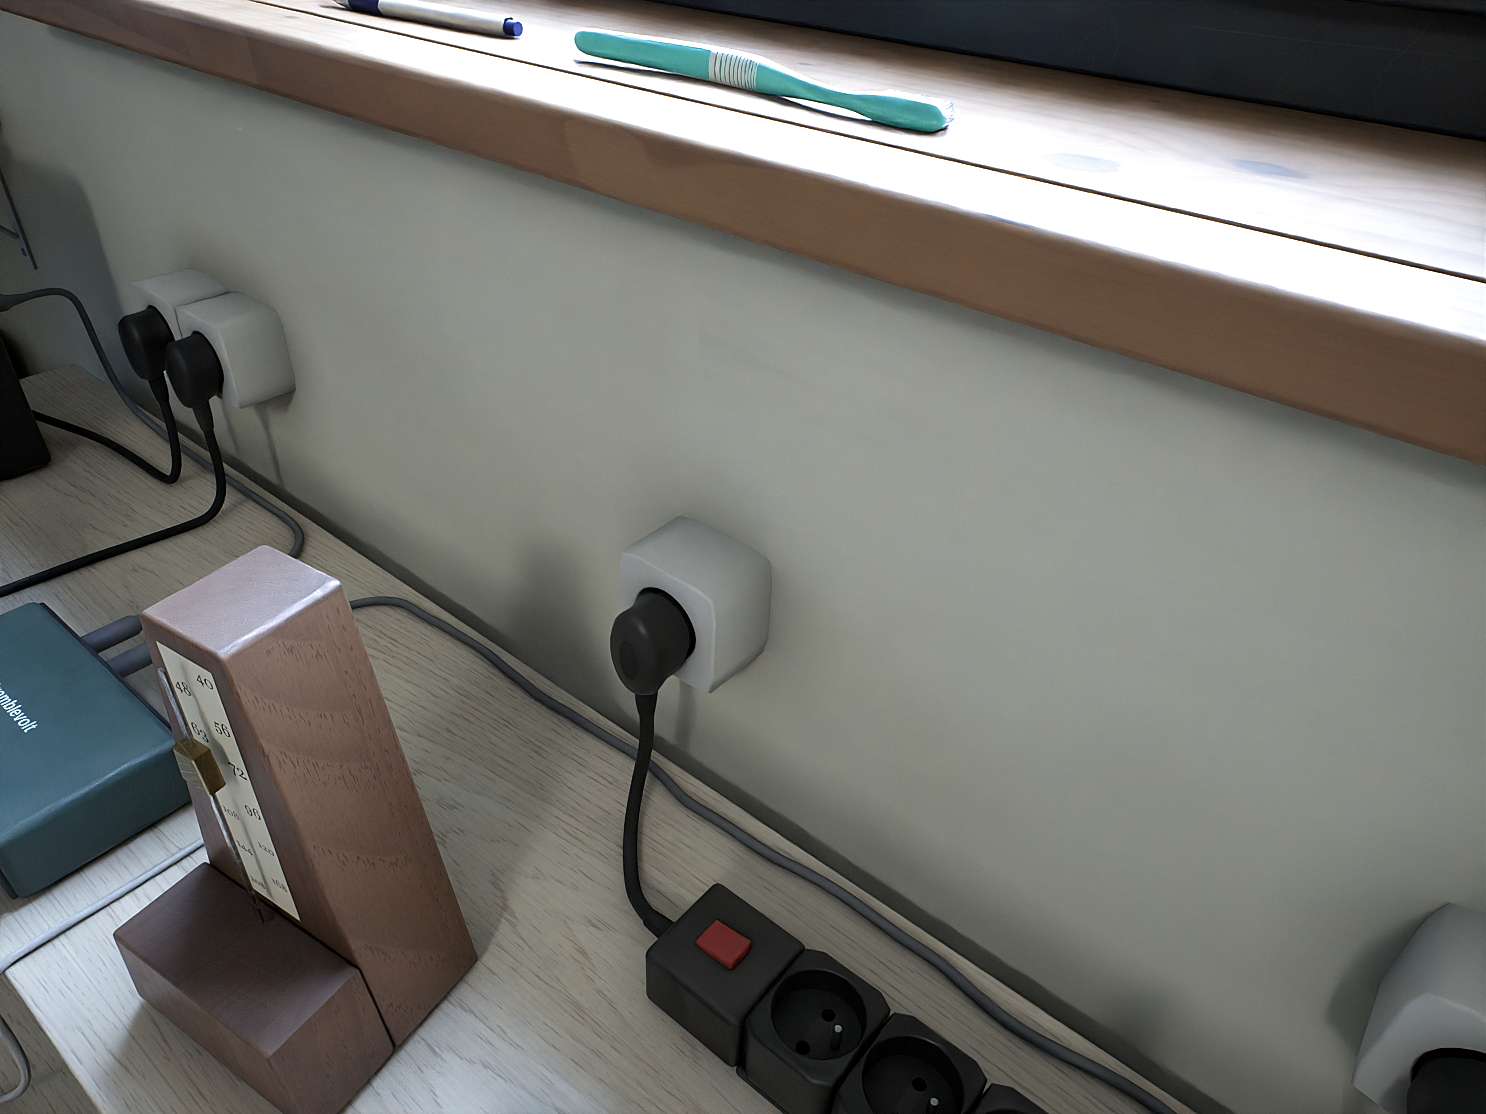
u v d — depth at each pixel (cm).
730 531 49.9
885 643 46.4
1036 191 31.1
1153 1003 45.6
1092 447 35.5
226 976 40.4
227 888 43.7
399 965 42.9
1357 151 37.2
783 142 34.7
